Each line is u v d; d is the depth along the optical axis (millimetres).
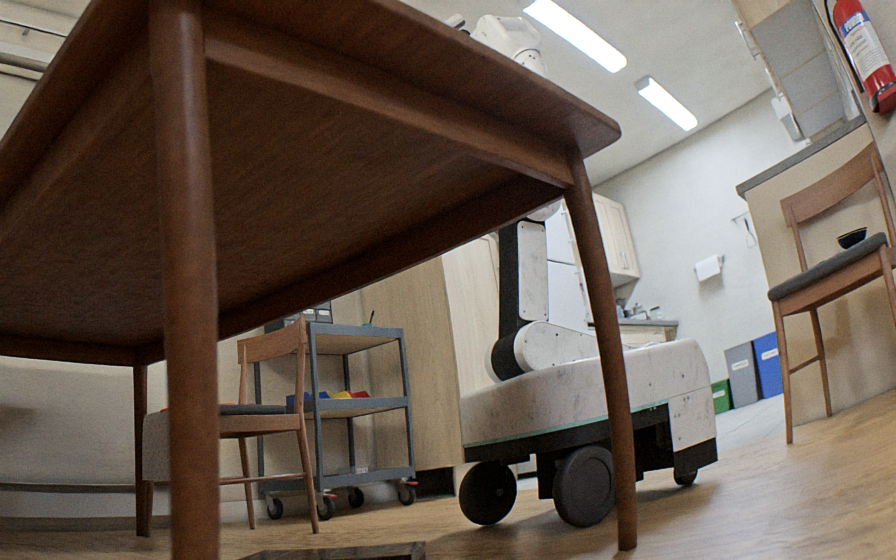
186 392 519
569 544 892
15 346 2283
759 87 3587
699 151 4249
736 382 3290
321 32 764
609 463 1049
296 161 1071
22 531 2260
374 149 1031
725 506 703
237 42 723
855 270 876
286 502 2760
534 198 1078
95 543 1922
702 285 4023
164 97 645
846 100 1552
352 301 3429
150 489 2183
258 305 1845
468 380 2760
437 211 1273
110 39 786
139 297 1816
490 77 832
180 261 568
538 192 1072
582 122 932
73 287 1729
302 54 765
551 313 3043
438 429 2751
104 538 2084
